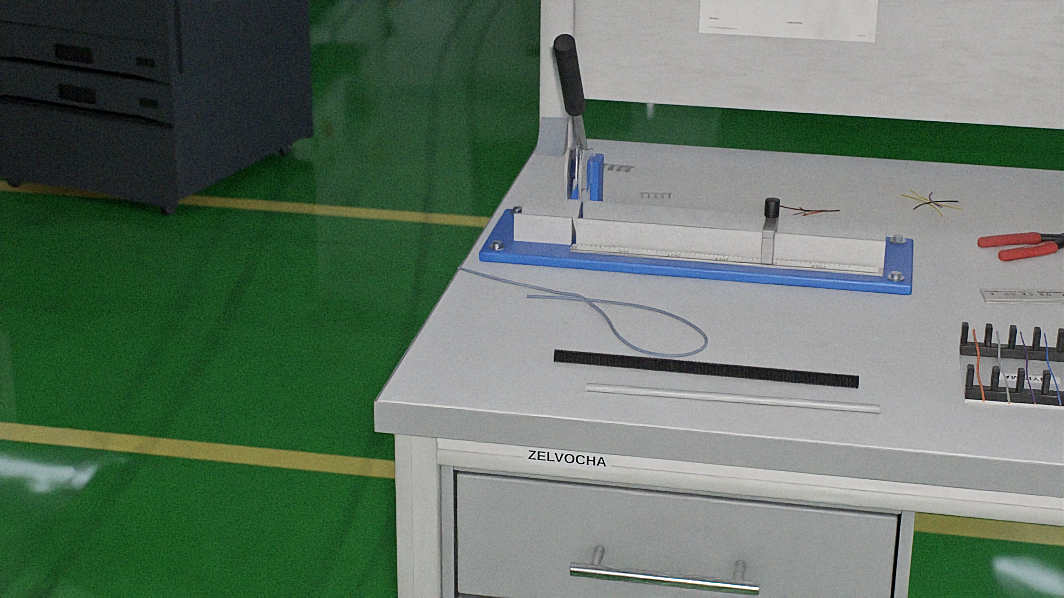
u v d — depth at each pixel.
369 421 3.609
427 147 5.171
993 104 2.272
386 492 3.348
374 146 5.175
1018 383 1.687
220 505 3.299
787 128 5.361
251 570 3.097
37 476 3.392
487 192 4.833
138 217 4.639
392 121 5.389
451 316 1.876
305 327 4.022
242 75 4.754
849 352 1.804
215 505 3.299
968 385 1.695
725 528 1.703
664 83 2.340
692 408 1.688
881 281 1.940
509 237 2.048
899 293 1.937
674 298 1.924
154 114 4.534
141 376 3.787
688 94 2.339
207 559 3.128
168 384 3.754
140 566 3.106
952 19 2.244
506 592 1.772
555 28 2.332
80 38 4.551
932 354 1.801
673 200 2.200
